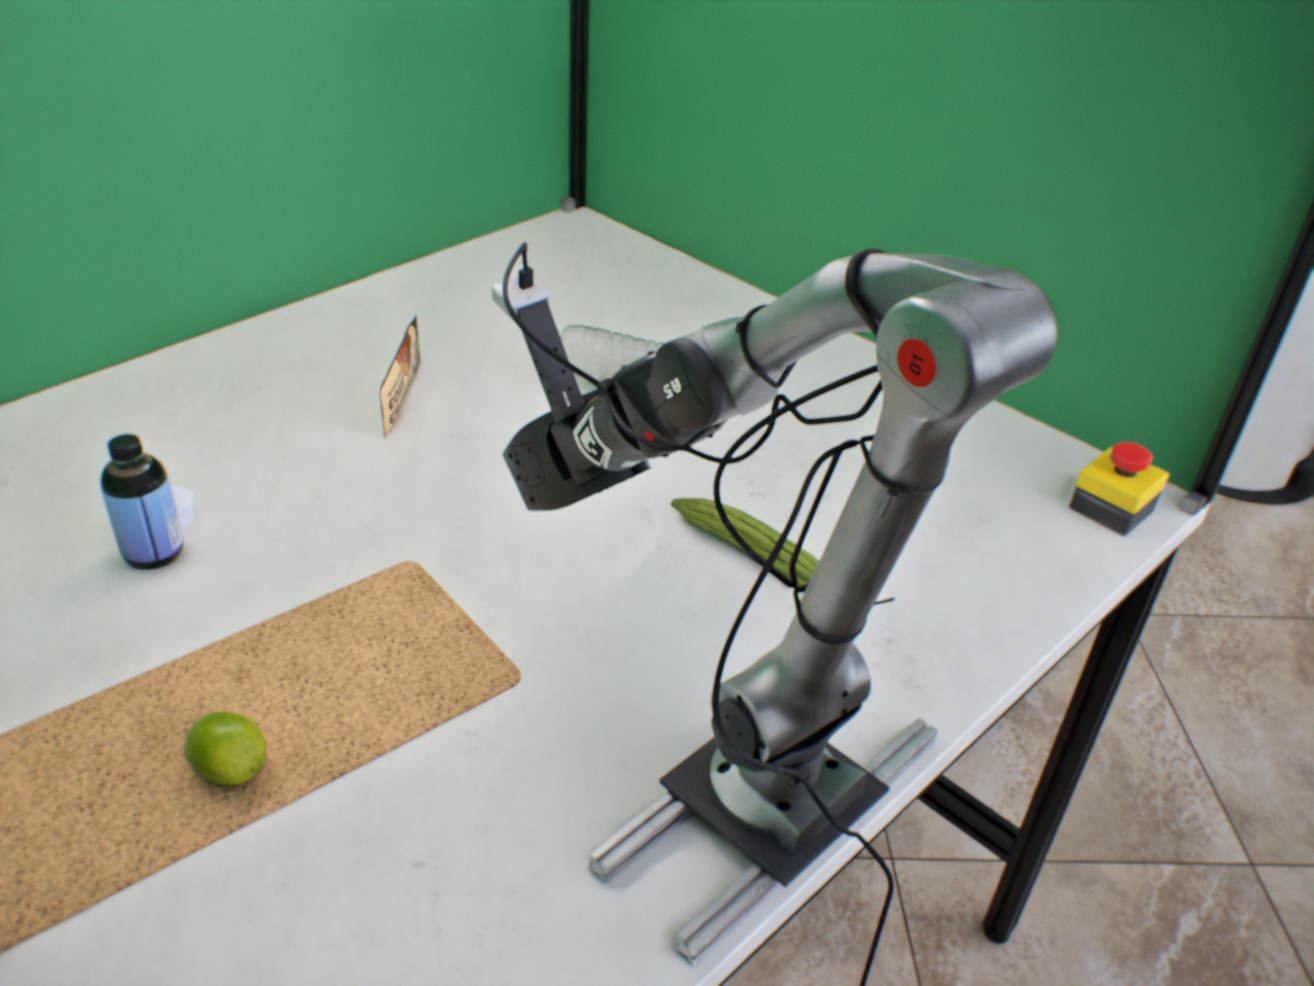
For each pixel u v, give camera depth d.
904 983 1.761
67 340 1.390
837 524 0.736
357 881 0.884
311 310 1.577
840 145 1.473
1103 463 1.268
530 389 1.441
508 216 1.799
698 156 1.657
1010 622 1.140
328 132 1.508
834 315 0.675
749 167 1.597
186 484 1.263
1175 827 2.009
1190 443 1.297
